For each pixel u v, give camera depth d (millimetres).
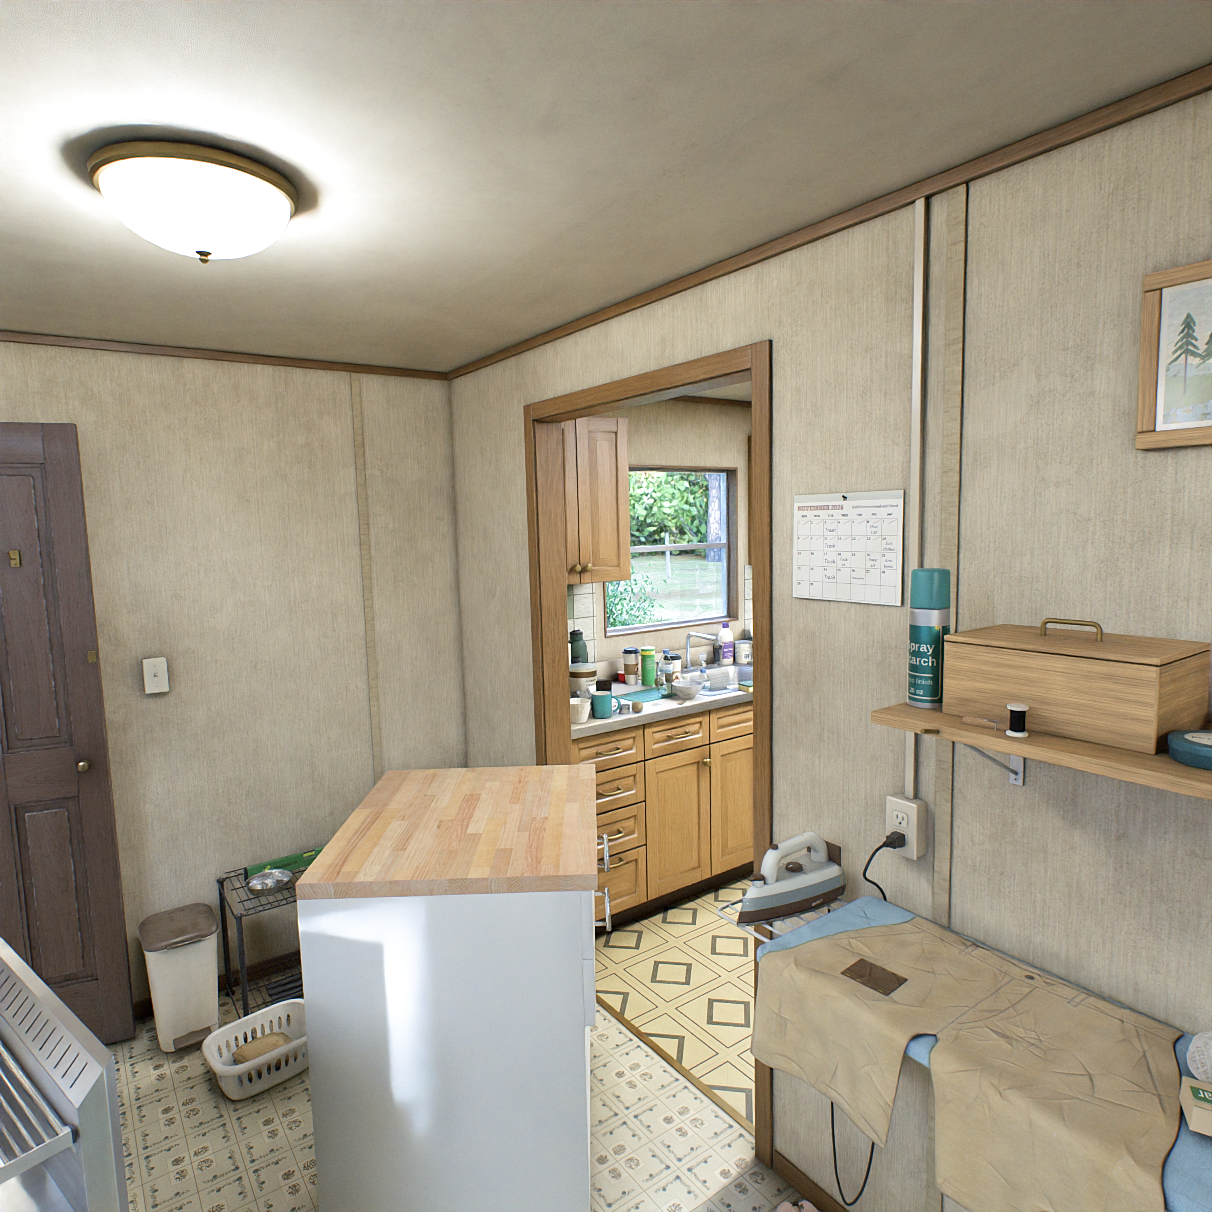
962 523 1460
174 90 1093
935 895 1566
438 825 1971
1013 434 1370
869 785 1681
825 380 1685
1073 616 1315
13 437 2320
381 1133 1737
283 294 2060
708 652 4126
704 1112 2222
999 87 1140
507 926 1689
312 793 3007
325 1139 1736
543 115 1186
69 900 2490
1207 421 1128
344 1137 1736
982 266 1390
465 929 1688
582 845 1827
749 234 1708
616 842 3115
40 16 930
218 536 2750
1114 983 1311
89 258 1753
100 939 2530
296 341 2583
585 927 1693
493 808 2079
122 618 2600
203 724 2767
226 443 2742
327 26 962
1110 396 1242
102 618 2567
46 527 2381
